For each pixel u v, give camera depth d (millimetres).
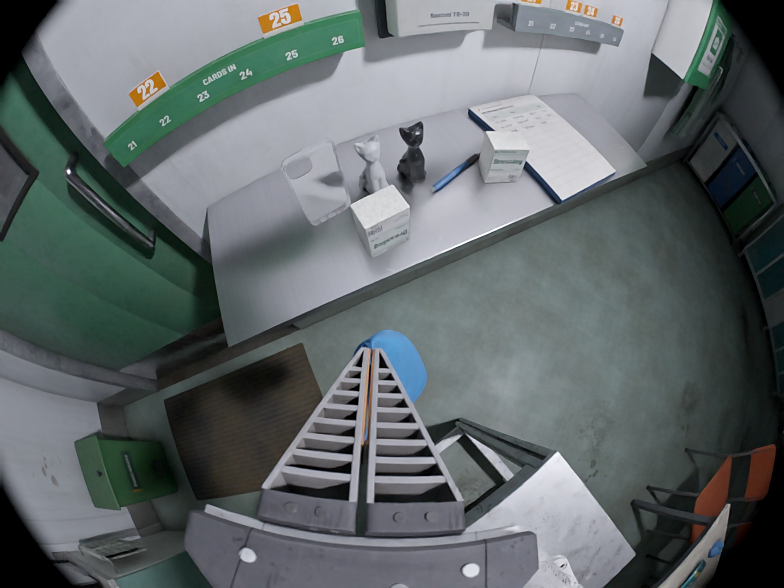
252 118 401
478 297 1343
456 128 539
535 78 531
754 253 1002
